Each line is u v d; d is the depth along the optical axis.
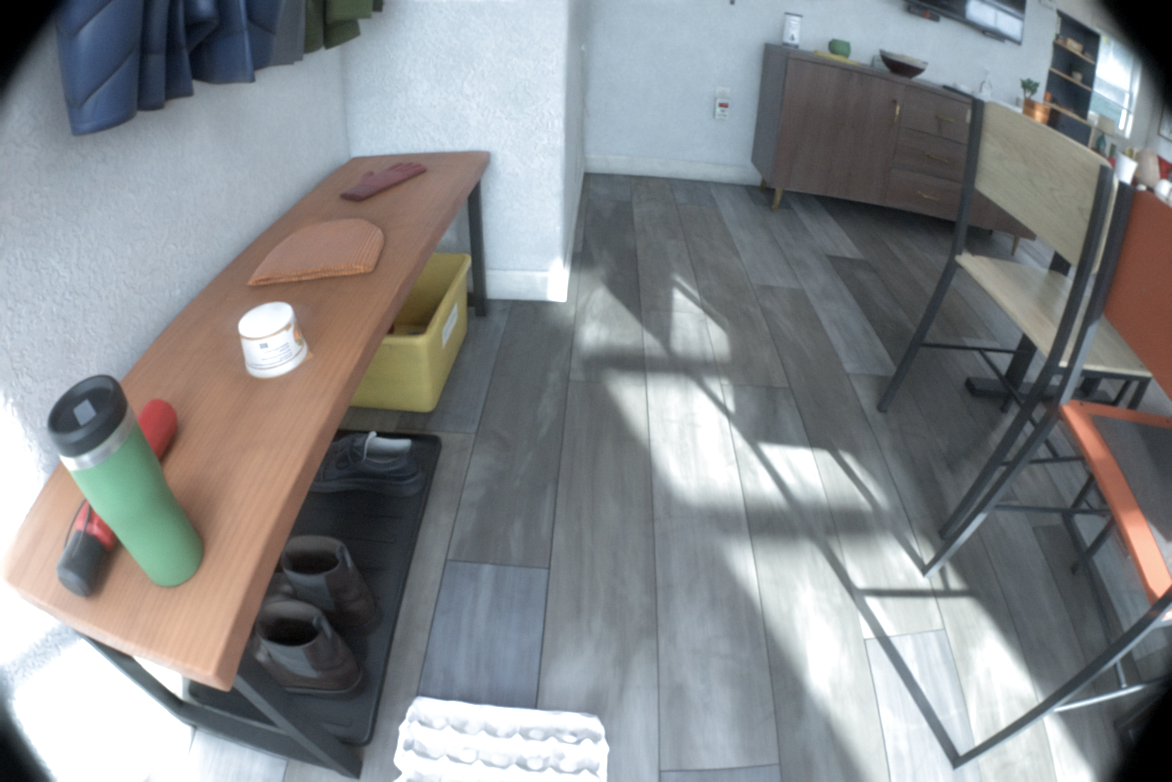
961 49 1.988
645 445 1.221
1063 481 1.123
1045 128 0.658
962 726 0.696
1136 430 0.600
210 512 0.470
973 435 1.262
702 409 1.315
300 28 0.894
